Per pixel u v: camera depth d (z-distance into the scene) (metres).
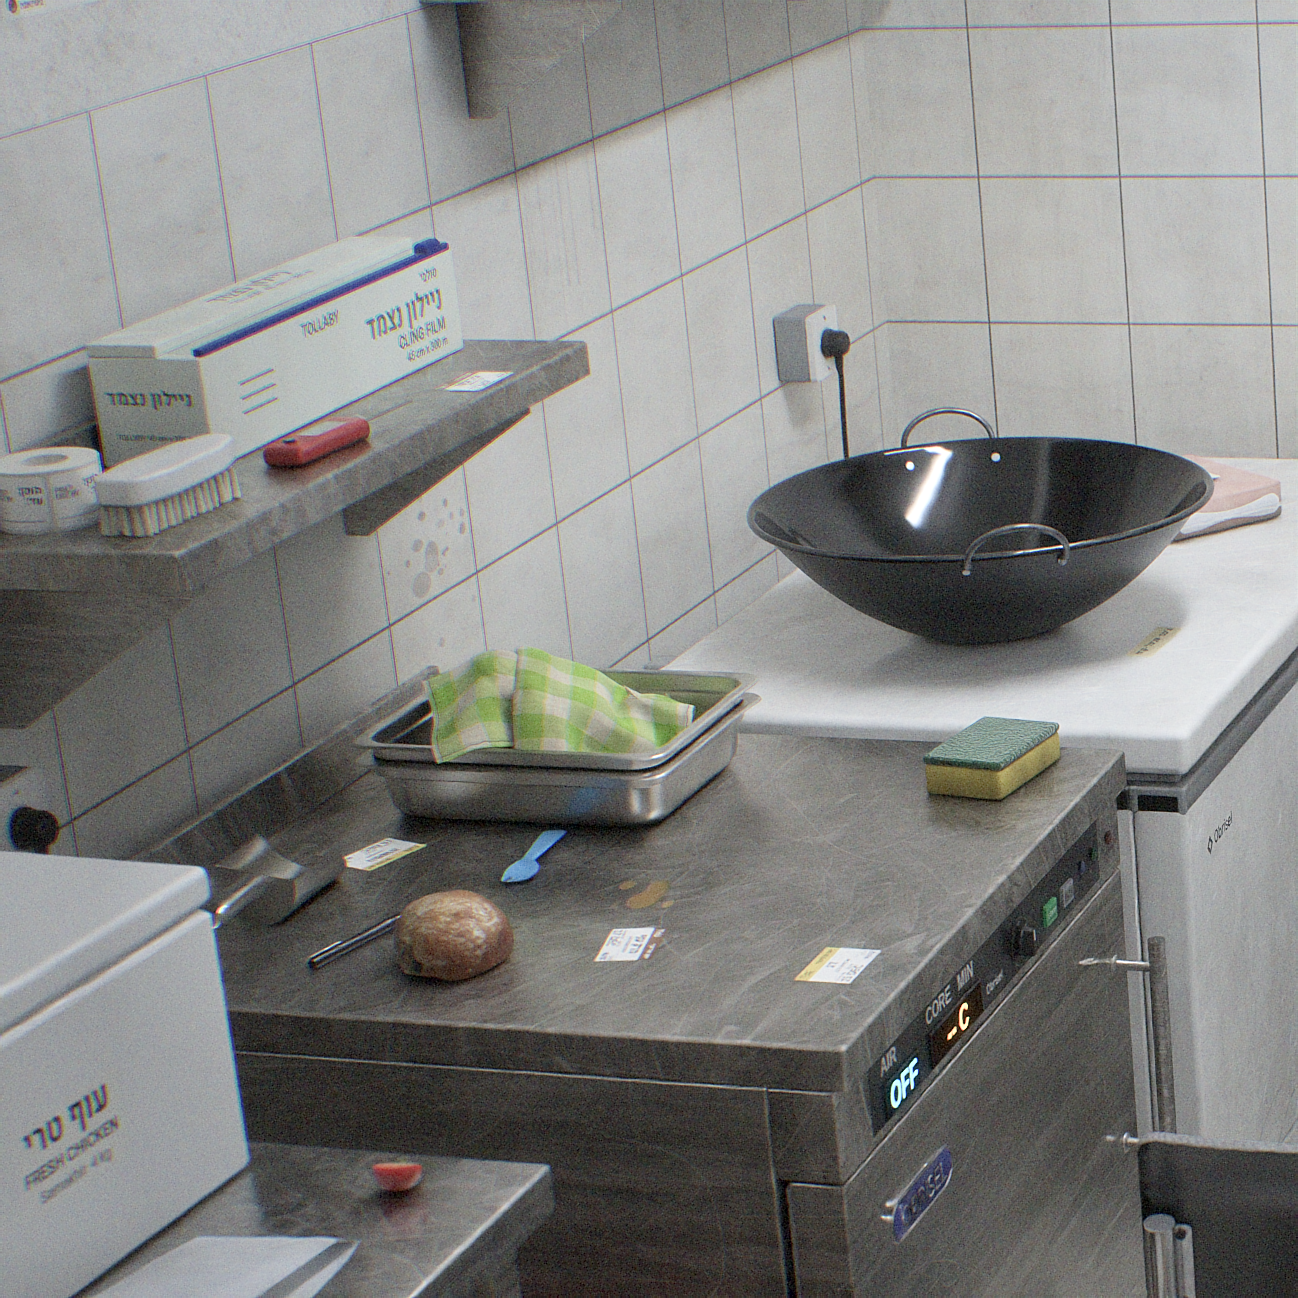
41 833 3.181
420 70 3.907
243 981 3.249
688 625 4.619
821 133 4.945
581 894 3.408
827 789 3.647
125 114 3.392
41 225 3.277
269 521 3.186
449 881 3.459
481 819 3.604
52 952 2.644
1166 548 4.568
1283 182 4.972
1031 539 4.406
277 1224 2.781
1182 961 3.997
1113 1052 3.768
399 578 3.919
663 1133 3.114
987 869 3.412
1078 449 4.434
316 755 3.671
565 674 3.629
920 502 4.424
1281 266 5.013
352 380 3.534
